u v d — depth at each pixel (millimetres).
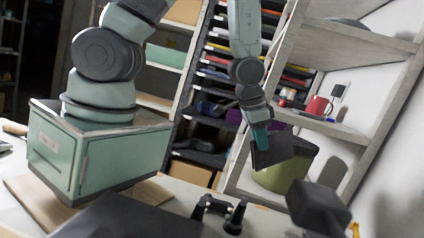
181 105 1710
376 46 625
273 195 804
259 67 476
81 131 370
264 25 1518
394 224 511
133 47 442
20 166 584
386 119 631
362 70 955
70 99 433
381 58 732
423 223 438
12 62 3701
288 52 638
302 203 280
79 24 3232
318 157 1082
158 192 630
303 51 987
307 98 1479
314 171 1068
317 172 1031
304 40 791
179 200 638
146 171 563
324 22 608
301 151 776
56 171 417
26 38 6513
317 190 313
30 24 6395
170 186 698
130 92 488
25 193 480
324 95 1314
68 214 459
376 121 657
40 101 455
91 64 409
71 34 3286
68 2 3147
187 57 1626
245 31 449
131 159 495
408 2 772
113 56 404
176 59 1733
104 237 289
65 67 3417
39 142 442
